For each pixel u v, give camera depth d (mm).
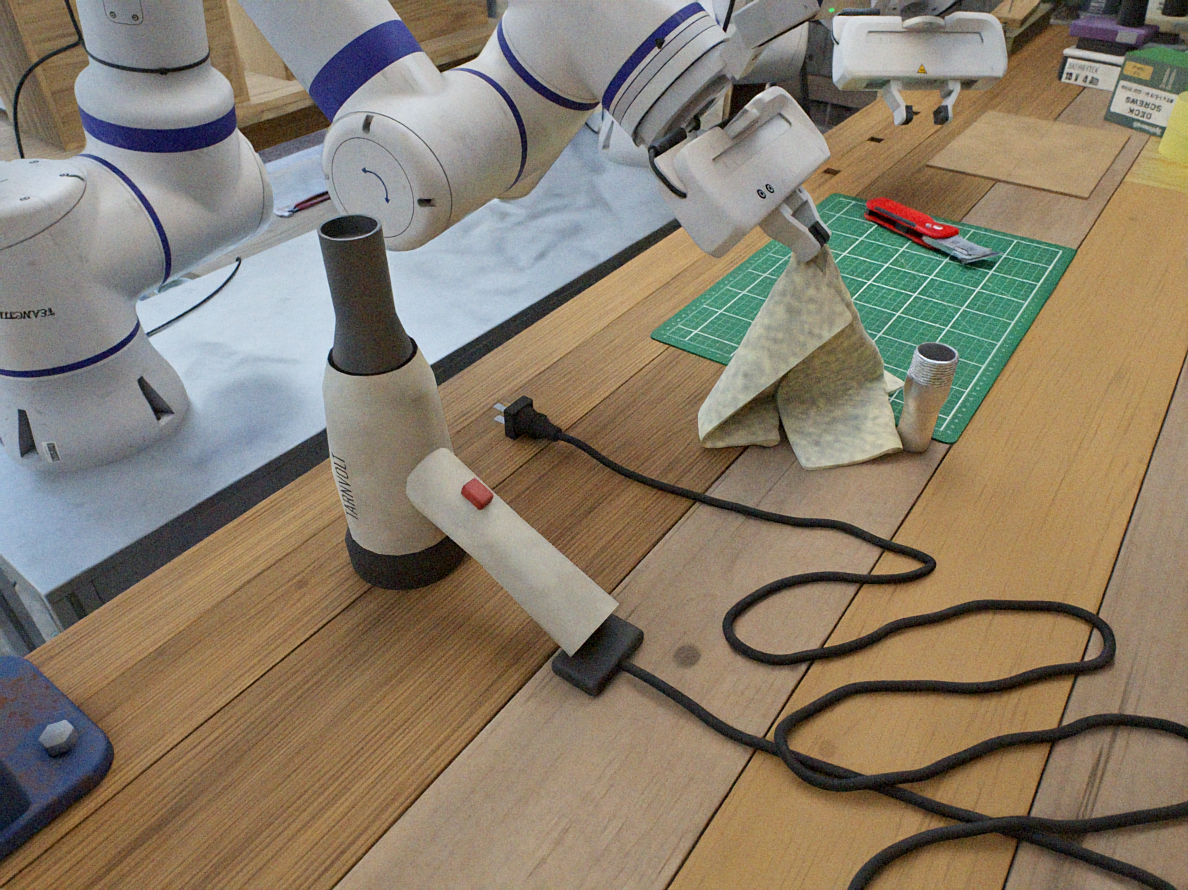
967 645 547
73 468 938
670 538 625
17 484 923
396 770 481
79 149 1525
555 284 1274
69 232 841
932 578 592
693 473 683
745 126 626
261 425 1003
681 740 495
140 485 920
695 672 532
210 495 907
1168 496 657
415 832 453
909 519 639
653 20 600
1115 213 1075
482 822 457
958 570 598
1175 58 1265
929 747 490
